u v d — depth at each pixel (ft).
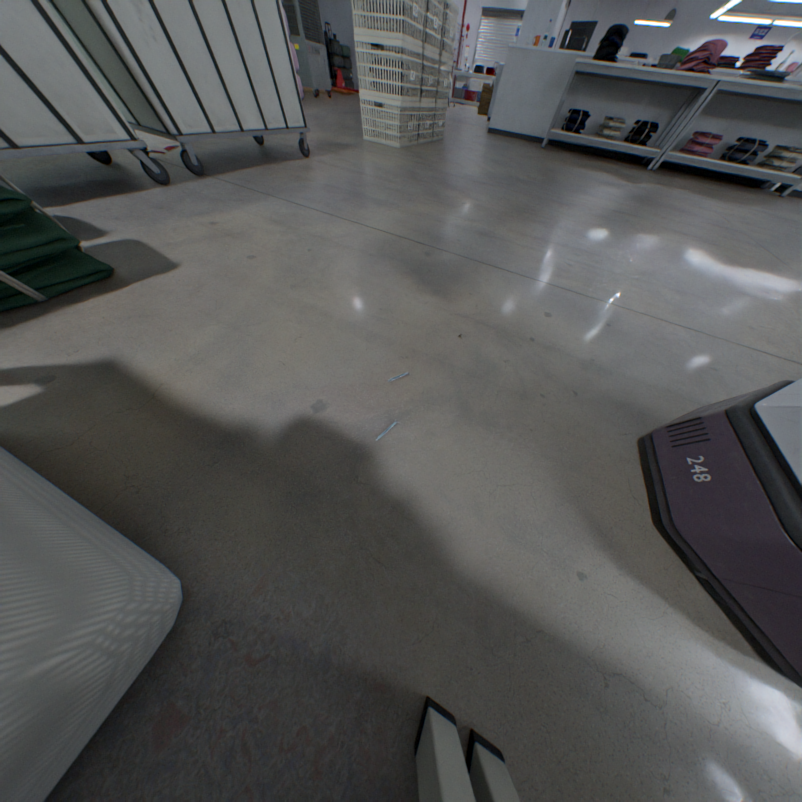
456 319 2.142
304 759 0.707
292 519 1.076
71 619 0.459
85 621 0.473
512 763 0.740
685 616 1.007
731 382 1.994
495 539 1.110
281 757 0.705
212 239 2.584
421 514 1.142
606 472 1.375
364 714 0.768
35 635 0.406
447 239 3.256
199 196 3.290
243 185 3.750
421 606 0.941
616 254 3.569
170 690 0.758
